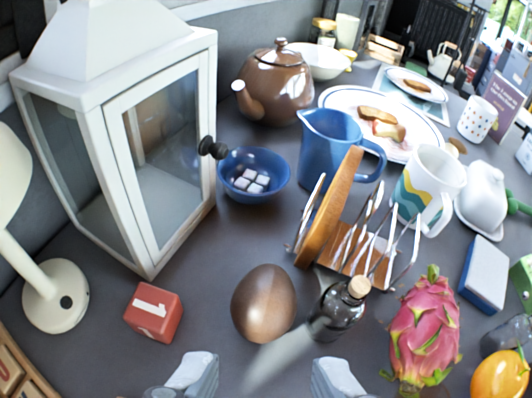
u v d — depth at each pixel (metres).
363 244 0.330
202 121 0.249
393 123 0.524
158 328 0.217
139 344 0.240
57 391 0.188
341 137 0.385
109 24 0.141
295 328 0.271
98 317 0.249
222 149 0.261
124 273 0.286
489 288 0.286
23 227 0.254
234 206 0.363
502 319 0.284
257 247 0.328
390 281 0.315
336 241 0.328
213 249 0.320
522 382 0.162
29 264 0.196
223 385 0.227
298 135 0.478
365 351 0.259
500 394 0.168
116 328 0.246
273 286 0.236
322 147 0.329
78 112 0.133
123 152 0.175
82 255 0.290
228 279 0.298
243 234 0.338
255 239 0.335
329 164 0.345
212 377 0.090
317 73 0.582
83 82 0.134
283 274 0.256
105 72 0.142
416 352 0.202
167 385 0.074
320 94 0.591
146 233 0.241
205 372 0.086
